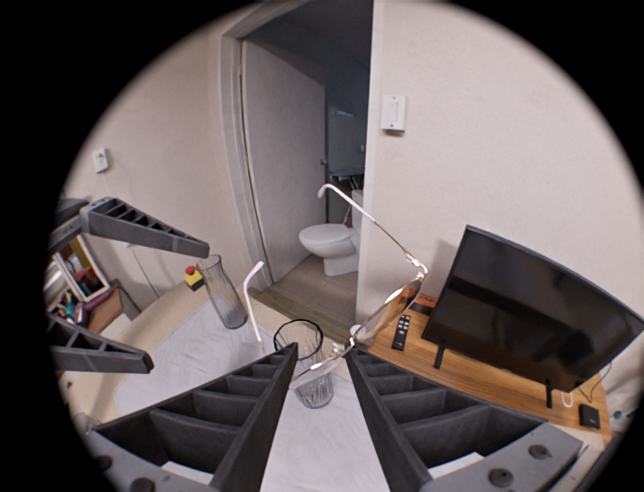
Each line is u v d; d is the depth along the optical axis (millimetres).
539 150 324
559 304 340
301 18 562
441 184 565
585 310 295
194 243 107
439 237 684
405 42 285
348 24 695
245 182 1126
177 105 538
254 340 466
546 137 286
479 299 472
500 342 506
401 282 900
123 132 360
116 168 433
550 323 378
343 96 1673
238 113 807
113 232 74
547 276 331
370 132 558
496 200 497
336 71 1354
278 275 1794
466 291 480
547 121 253
